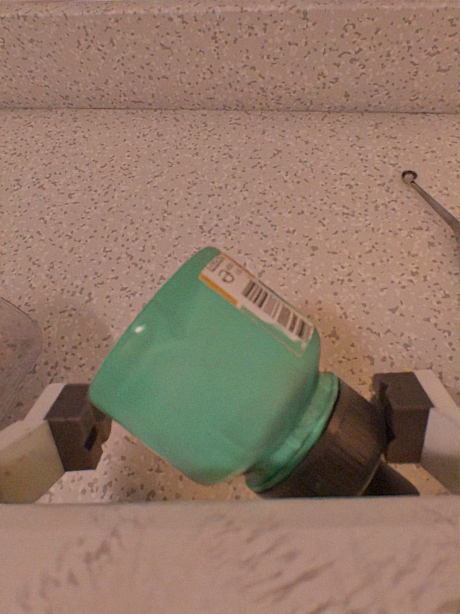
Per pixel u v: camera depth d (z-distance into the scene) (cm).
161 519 6.5
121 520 6.6
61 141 31.0
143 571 5.8
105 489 19.6
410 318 22.1
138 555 6.0
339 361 21.4
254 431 8.5
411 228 24.7
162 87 29.8
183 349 8.5
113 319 23.7
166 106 31.2
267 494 9.8
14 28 27.4
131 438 20.6
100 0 26.6
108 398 9.1
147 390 8.6
